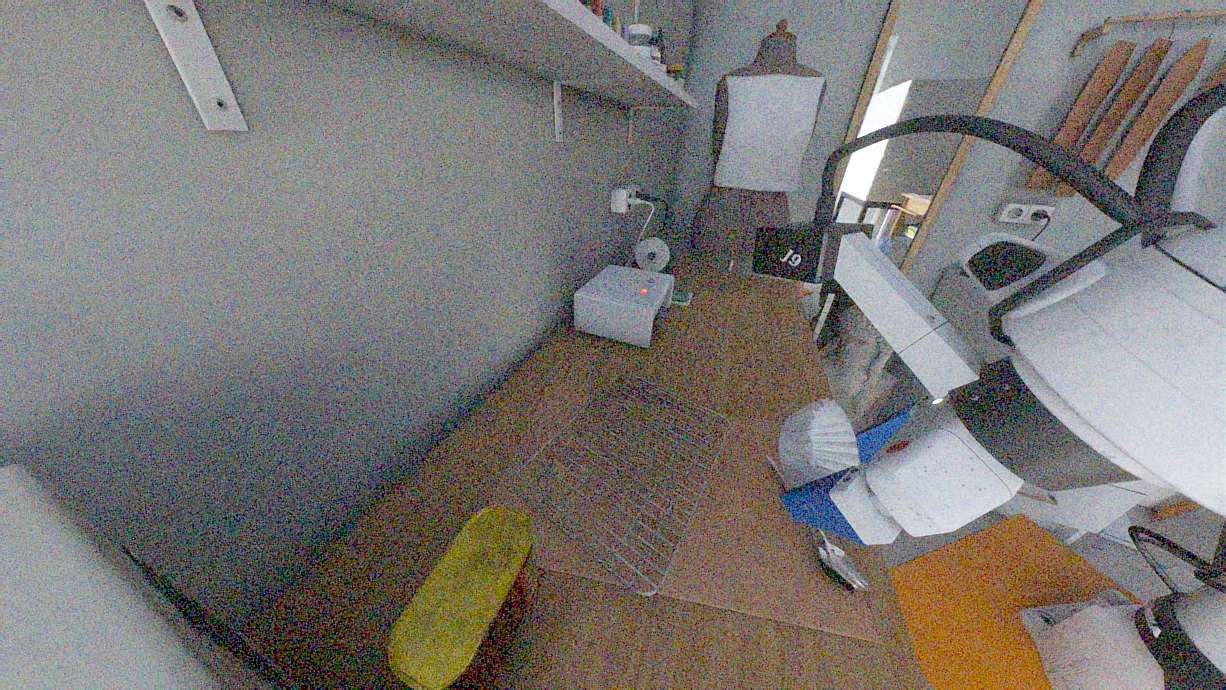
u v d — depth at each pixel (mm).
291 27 232
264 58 223
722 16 1264
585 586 287
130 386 198
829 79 1223
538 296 621
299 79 242
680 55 1231
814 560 310
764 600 281
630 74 463
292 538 301
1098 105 980
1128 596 400
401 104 314
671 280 717
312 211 265
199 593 247
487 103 412
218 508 248
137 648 88
